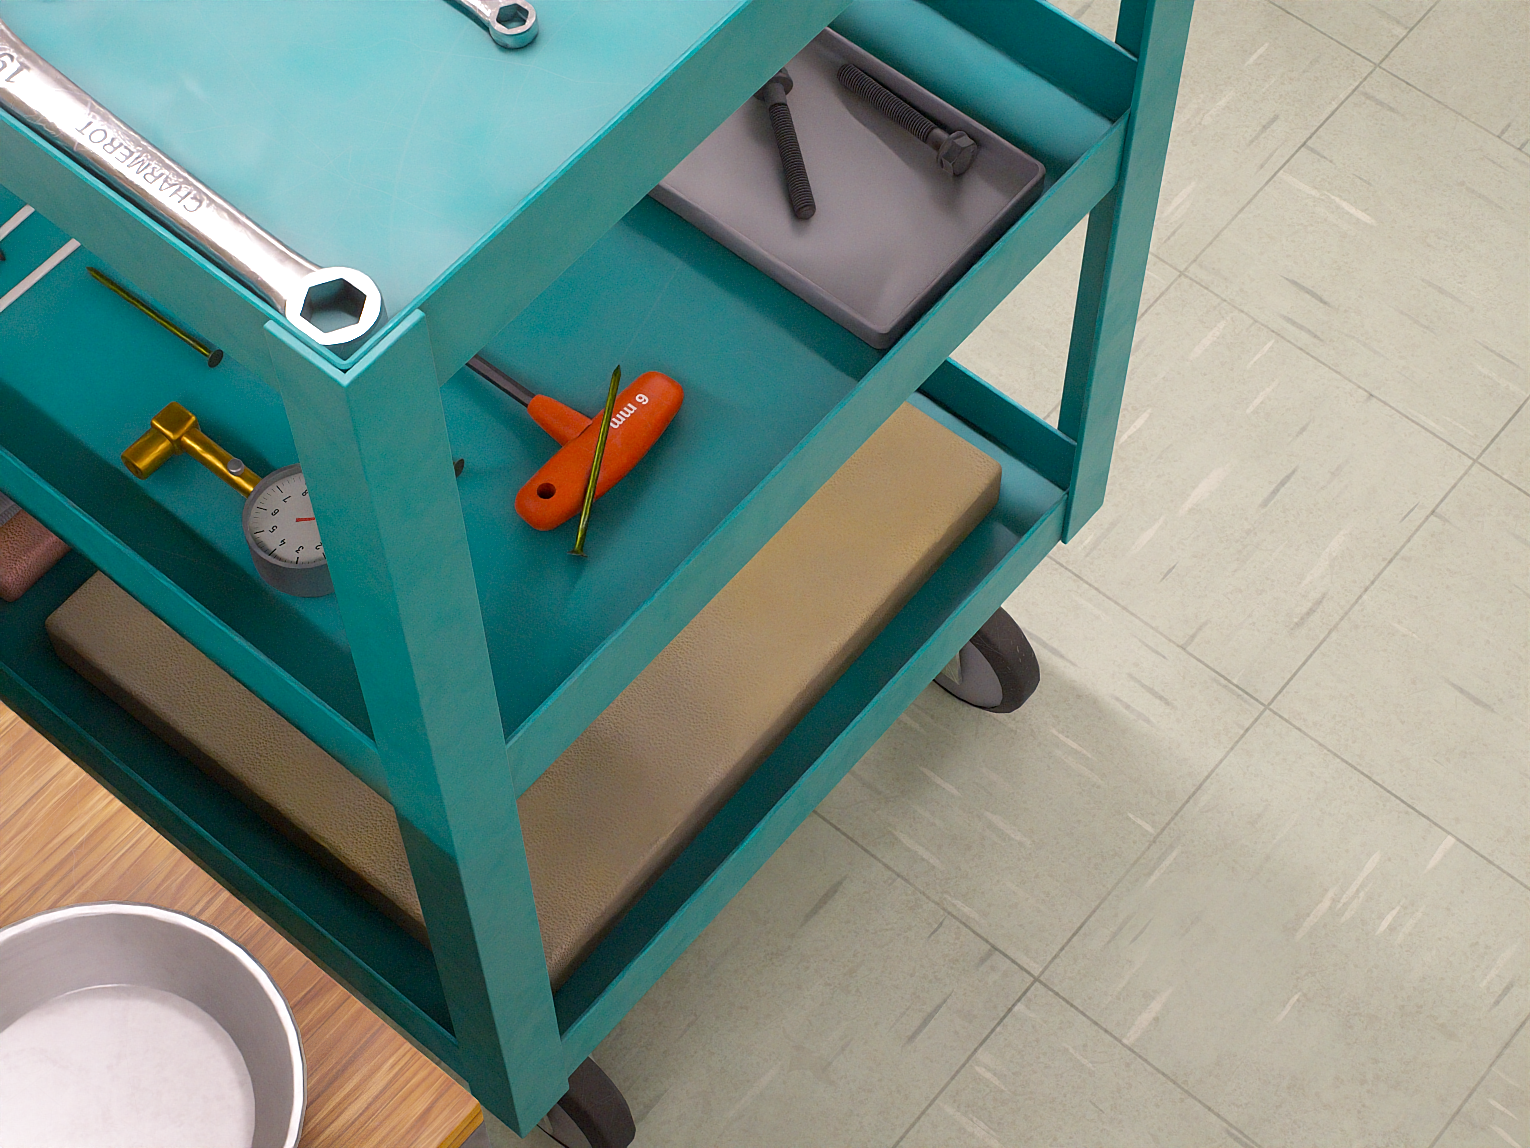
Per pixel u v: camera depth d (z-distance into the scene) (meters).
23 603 1.587
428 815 1.129
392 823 1.475
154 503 1.242
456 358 0.911
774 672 1.516
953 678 1.711
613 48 0.978
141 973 0.984
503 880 1.202
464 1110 0.980
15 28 0.985
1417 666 1.763
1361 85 1.989
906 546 1.553
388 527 0.932
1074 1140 1.616
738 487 1.244
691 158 1.329
